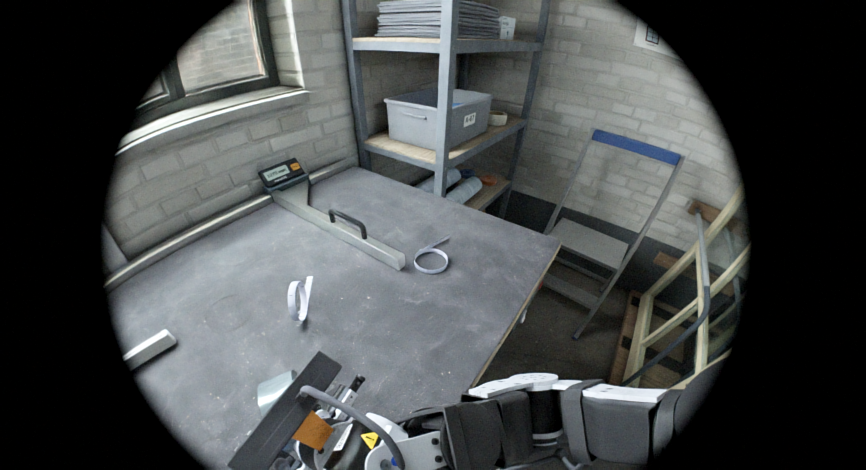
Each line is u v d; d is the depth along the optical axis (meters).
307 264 0.678
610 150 1.386
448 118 0.883
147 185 0.650
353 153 1.209
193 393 0.421
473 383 0.465
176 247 0.707
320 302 0.589
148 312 0.543
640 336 1.335
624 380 1.211
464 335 0.534
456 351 0.508
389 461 0.184
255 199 0.875
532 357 1.395
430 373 0.475
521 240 0.764
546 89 1.405
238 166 0.844
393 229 0.794
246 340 0.511
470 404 0.240
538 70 1.320
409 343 0.519
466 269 0.674
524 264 0.690
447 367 0.484
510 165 1.689
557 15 1.162
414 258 0.681
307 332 0.532
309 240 0.750
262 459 0.188
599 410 0.226
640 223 1.491
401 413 0.422
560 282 1.499
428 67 1.330
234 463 0.176
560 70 1.309
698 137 1.094
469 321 0.559
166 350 0.478
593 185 1.542
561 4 1.119
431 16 0.777
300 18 0.765
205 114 0.698
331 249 0.723
